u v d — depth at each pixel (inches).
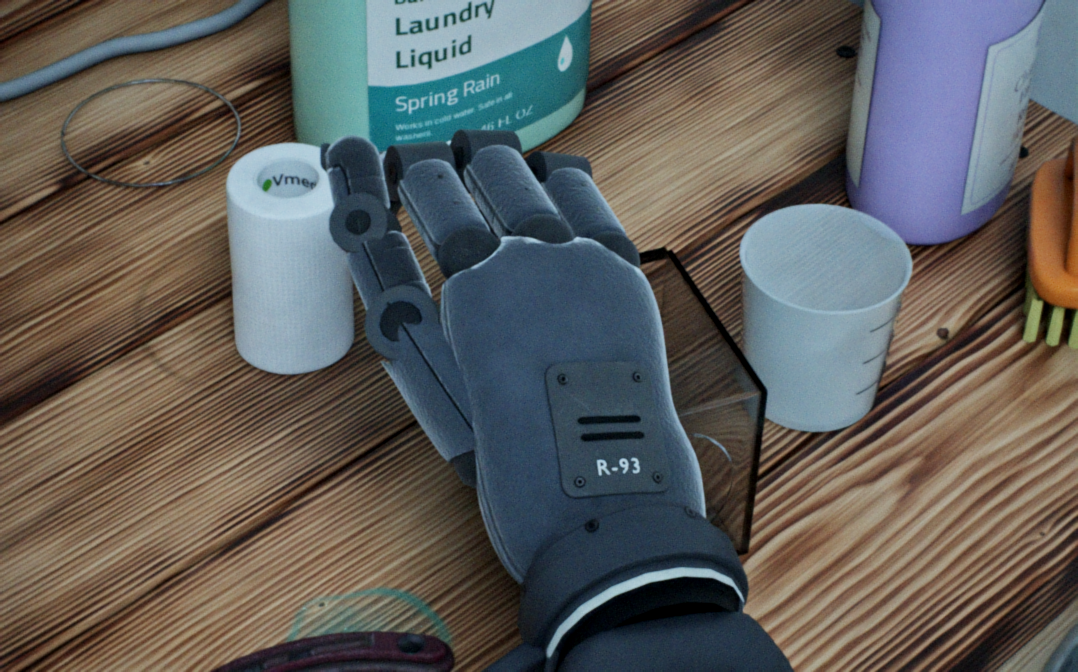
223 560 32.40
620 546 26.21
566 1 37.87
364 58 36.58
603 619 26.13
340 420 34.52
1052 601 33.32
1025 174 39.36
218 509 33.12
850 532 33.16
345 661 30.84
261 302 34.32
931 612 32.08
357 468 33.80
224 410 34.60
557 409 27.34
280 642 31.35
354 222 28.56
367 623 31.65
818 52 41.78
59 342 35.60
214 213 37.98
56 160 38.87
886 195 37.36
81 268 36.89
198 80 40.62
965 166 36.86
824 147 39.73
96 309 36.18
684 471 27.90
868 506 33.54
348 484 33.56
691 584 26.35
